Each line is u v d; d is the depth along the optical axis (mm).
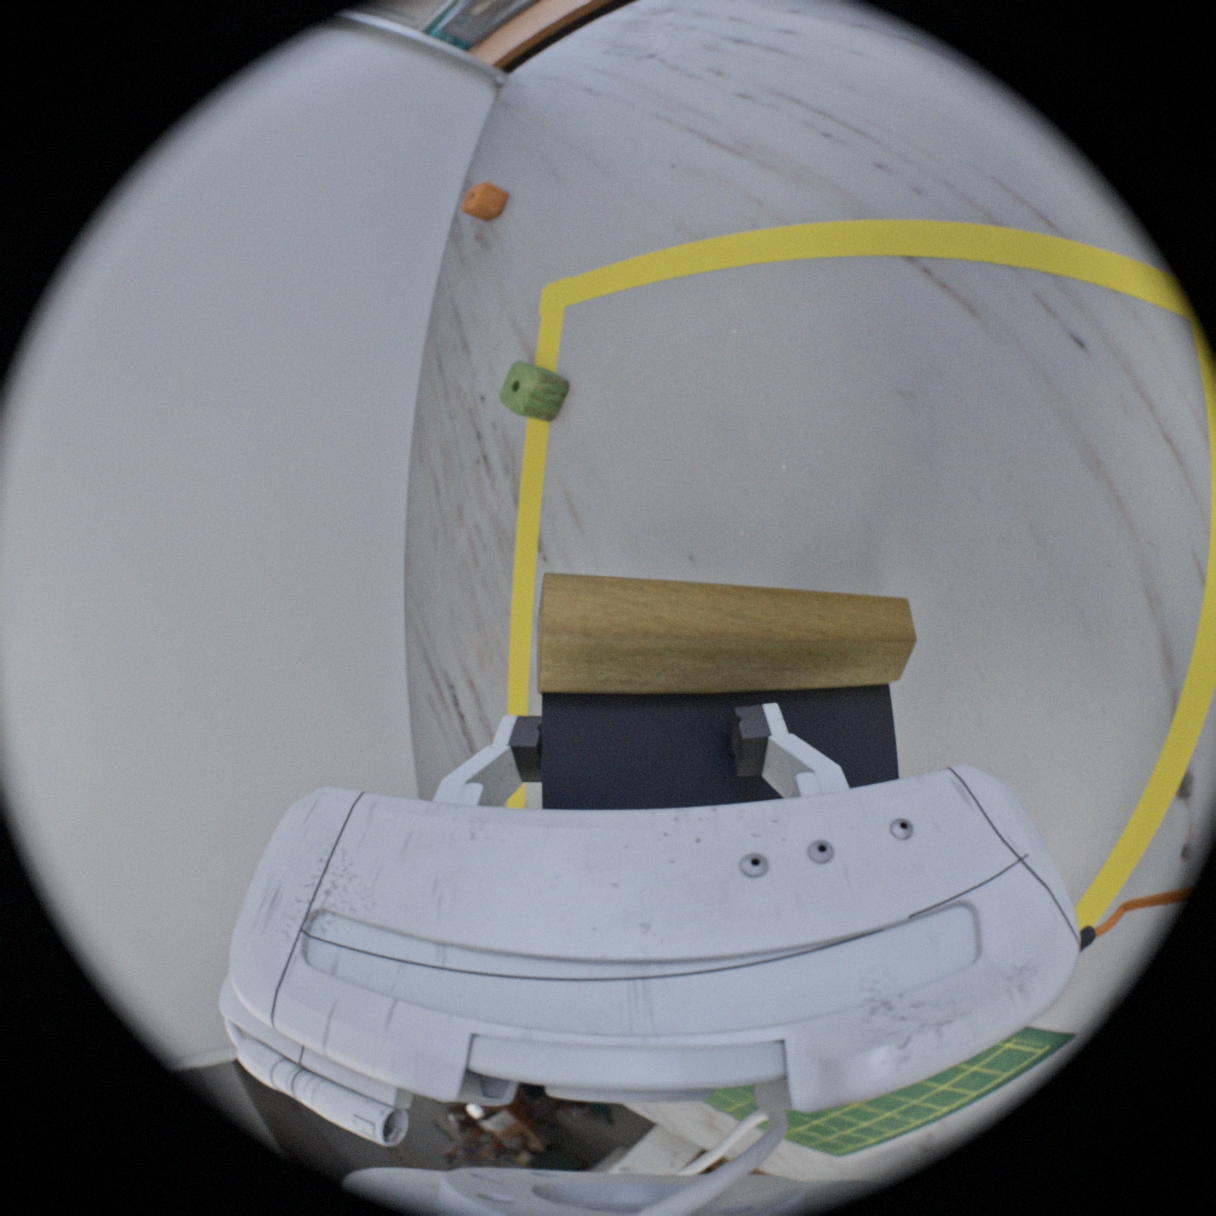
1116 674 130
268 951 55
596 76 283
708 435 286
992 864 61
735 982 58
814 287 220
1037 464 156
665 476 311
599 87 285
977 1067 130
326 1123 2728
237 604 411
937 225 155
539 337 379
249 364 351
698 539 300
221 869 390
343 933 66
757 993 55
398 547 579
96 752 249
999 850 62
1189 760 81
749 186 227
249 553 414
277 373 384
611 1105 2090
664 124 253
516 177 385
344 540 513
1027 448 158
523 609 426
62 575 210
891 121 139
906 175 153
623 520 339
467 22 488
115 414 231
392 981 58
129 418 248
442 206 458
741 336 259
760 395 258
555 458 379
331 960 59
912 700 217
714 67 201
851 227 192
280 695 471
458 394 474
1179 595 96
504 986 60
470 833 92
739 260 247
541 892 78
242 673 425
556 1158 3292
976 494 183
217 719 399
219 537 378
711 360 276
